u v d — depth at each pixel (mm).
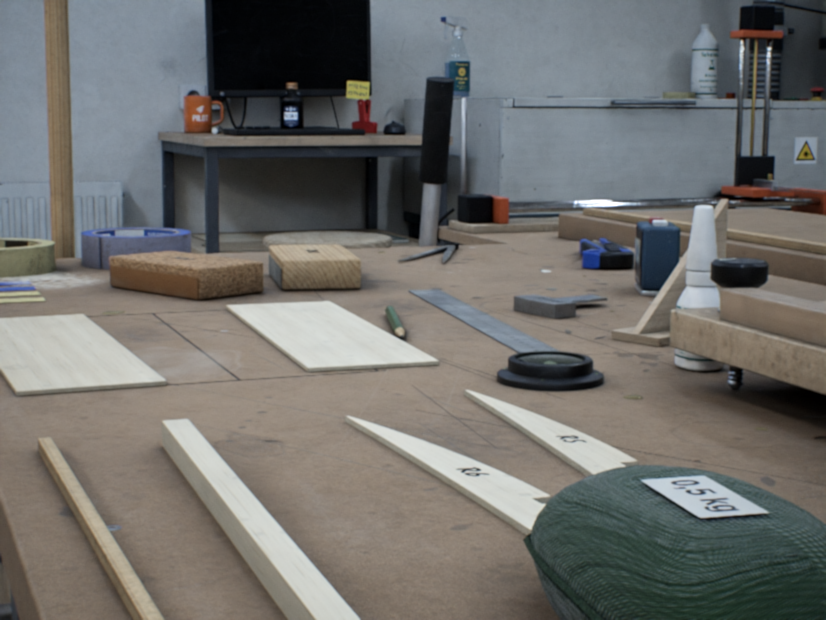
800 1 4895
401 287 1192
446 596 452
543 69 4586
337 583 464
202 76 4196
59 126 1398
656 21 4707
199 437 611
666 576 362
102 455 627
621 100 3783
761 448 647
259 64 4074
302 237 3495
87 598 448
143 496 563
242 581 465
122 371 804
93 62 4079
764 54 4537
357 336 927
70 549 497
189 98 3960
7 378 784
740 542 368
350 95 4188
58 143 1401
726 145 3965
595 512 404
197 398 747
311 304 1070
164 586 460
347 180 4401
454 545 504
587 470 596
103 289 1169
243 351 887
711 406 736
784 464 619
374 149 3761
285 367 835
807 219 1990
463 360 861
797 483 588
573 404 738
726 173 3977
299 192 4351
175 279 1121
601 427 687
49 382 772
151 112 4157
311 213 4374
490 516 539
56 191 1407
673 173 3917
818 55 4952
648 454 635
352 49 4171
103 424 687
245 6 4036
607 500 408
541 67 4582
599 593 381
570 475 599
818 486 584
